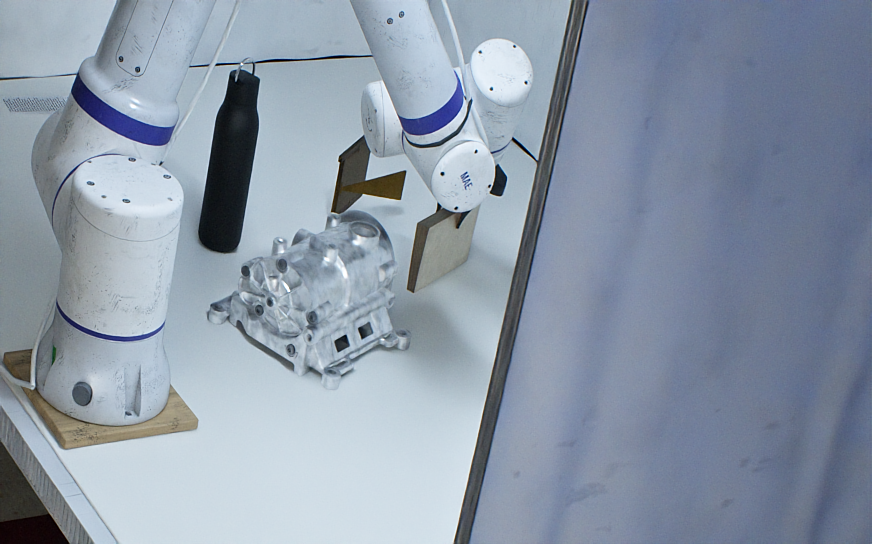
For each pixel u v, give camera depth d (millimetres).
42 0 3947
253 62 3485
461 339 3492
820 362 2352
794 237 2234
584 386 2168
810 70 2134
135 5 3064
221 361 3308
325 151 3969
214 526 2956
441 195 3137
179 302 3430
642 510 2302
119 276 3001
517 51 3263
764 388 2320
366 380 3337
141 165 3069
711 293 2203
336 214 3449
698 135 2090
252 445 3135
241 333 3386
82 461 3027
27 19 3953
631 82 2013
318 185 3850
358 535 2998
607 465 2243
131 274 3002
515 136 4167
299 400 3256
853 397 2407
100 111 3099
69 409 3077
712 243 2169
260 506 3014
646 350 2192
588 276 2100
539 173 2038
